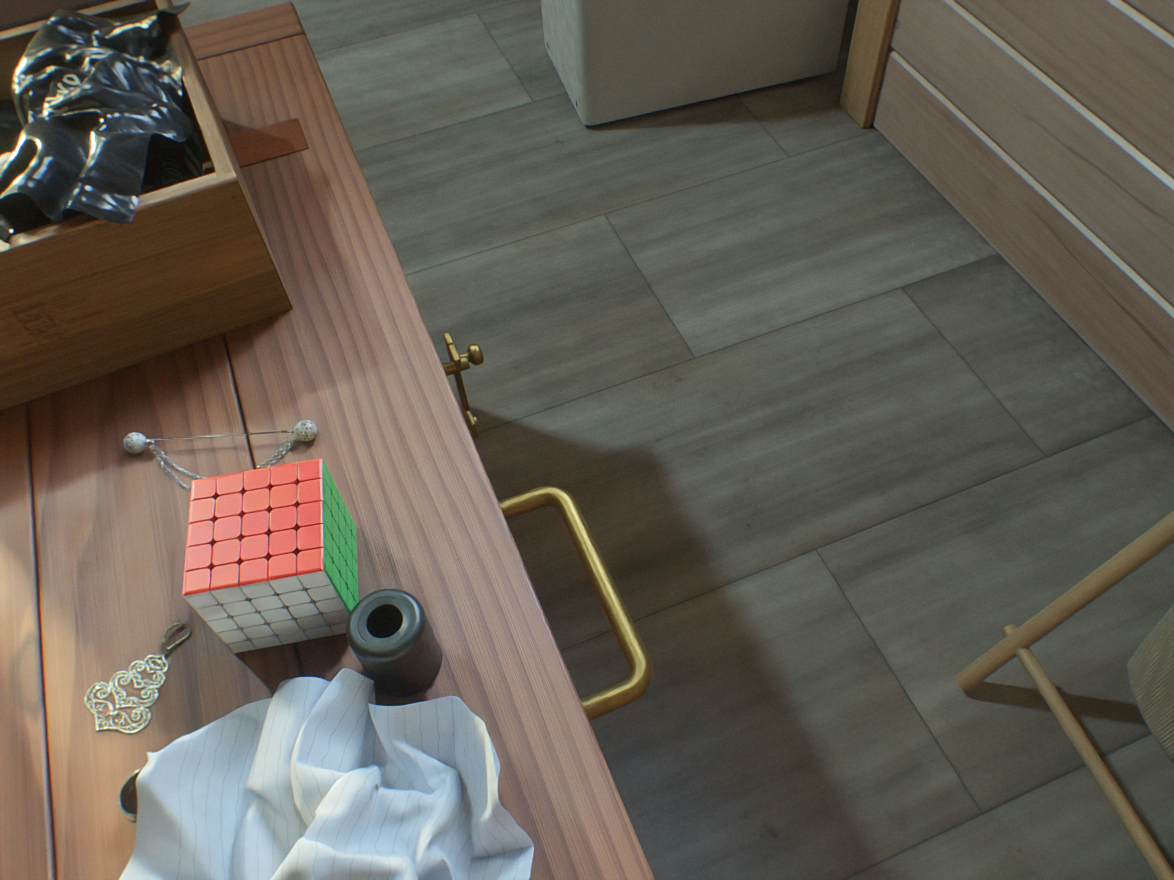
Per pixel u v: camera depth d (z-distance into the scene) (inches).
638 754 35.85
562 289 50.53
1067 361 45.98
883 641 38.02
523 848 15.23
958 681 36.22
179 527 19.43
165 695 17.30
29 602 18.57
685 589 39.81
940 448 43.36
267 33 30.30
